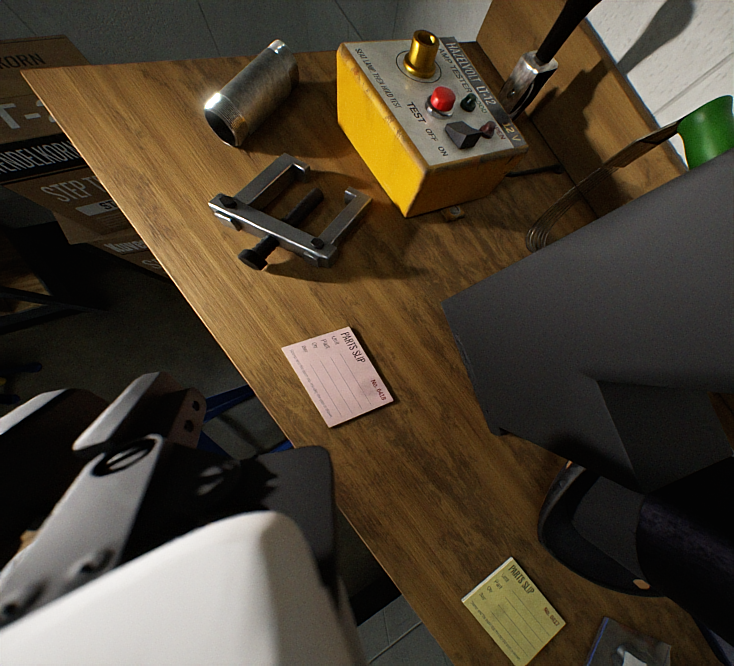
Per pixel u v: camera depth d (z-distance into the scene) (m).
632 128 0.219
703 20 0.174
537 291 0.116
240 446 0.827
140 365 0.795
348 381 0.191
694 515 0.145
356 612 0.783
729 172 0.056
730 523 0.134
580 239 0.091
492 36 0.261
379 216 0.219
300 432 0.180
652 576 0.154
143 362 0.798
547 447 0.148
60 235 0.761
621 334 0.088
